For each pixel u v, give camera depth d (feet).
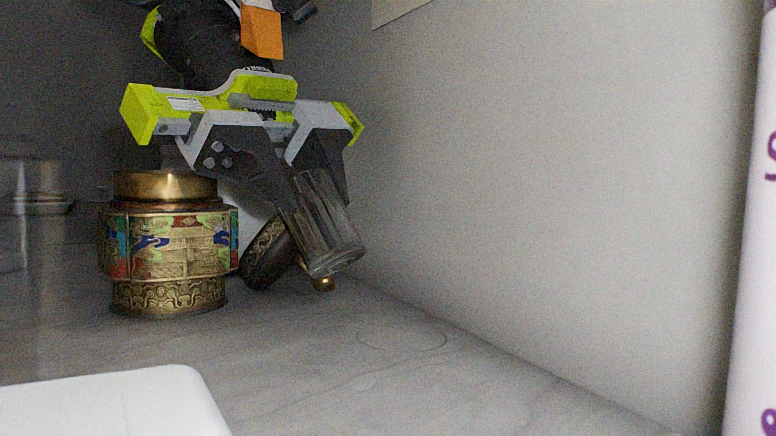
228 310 1.347
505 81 1.111
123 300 1.274
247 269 1.446
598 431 0.792
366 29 1.640
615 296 0.892
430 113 1.352
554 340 1.012
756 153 0.400
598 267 0.921
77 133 4.515
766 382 0.373
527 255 1.069
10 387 0.406
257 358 1.039
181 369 0.457
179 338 1.135
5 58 4.227
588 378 0.944
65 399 0.391
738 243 0.719
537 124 1.036
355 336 1.183
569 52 0.962
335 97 1.852
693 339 0.776
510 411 0.849
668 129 0.802
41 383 0.416
